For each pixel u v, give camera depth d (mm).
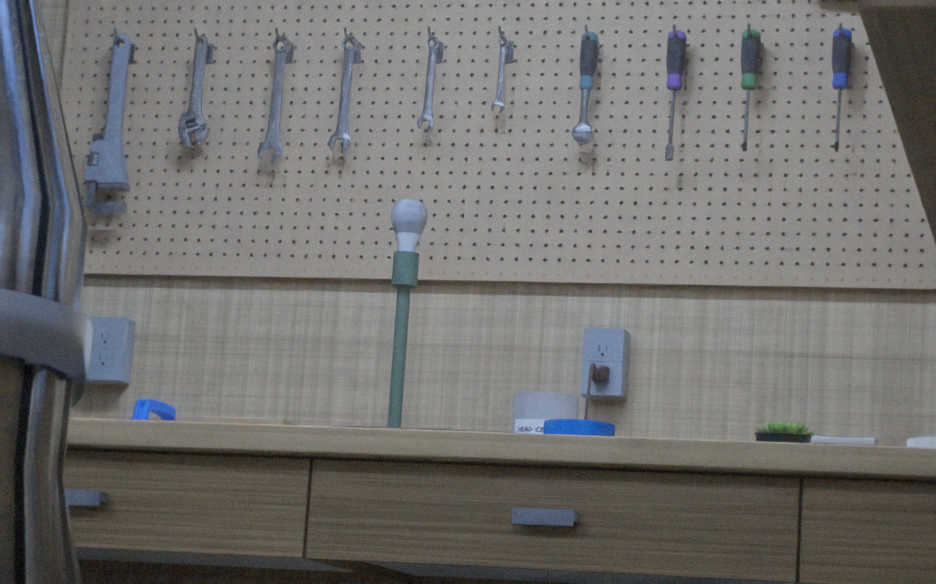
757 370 4053
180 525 3602
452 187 4223
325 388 4232
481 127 4231
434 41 4244
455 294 4207
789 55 4121
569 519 3431
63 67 4475
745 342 4067
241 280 4309
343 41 4278
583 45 4161
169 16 4419
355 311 4246
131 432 3604
